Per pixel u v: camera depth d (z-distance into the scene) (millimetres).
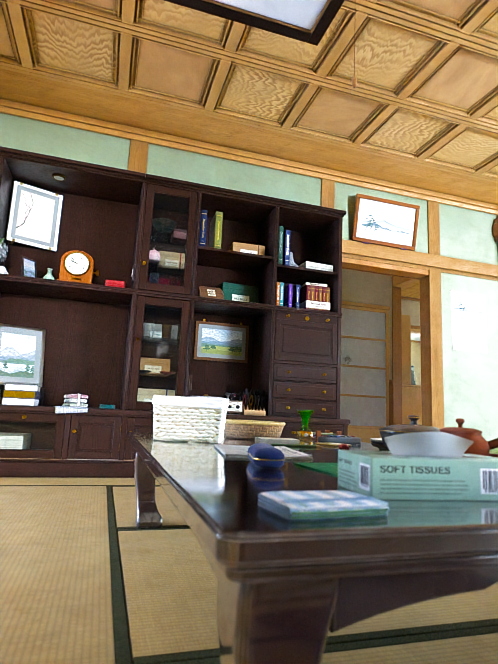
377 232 4405
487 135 3781
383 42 2889
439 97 3360
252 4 1978
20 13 2762
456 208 4799
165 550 1485
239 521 463
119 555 1417
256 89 3365
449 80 3187
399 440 695
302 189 4281
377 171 4368
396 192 4573
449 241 4708
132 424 2997
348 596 487
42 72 3249
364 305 6437
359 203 4325
